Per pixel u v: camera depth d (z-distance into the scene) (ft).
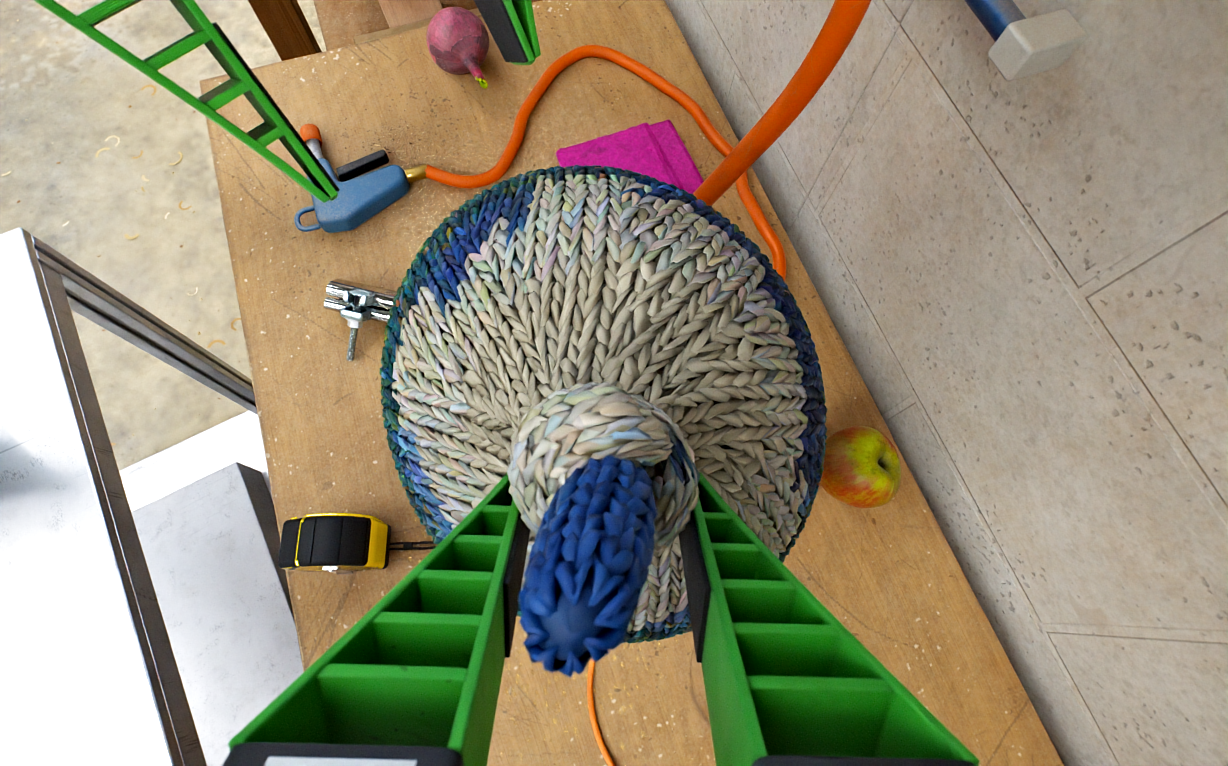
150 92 6.078
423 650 0.338
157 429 4.942
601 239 0.625
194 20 0.429
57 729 1.923
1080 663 1.735
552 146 2.469
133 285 5.365
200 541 3.877
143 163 5.794
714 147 2.491
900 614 1.906
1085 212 1.312
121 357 5.139
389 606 0.343
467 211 0.730
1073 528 1.609
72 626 2.023
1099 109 1.219
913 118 1.697
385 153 2.357
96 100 6.025
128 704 1.952
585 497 0.310
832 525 1.992
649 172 2.404
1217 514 1.245
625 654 1.845
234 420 4.519
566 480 0.352
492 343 0.620
